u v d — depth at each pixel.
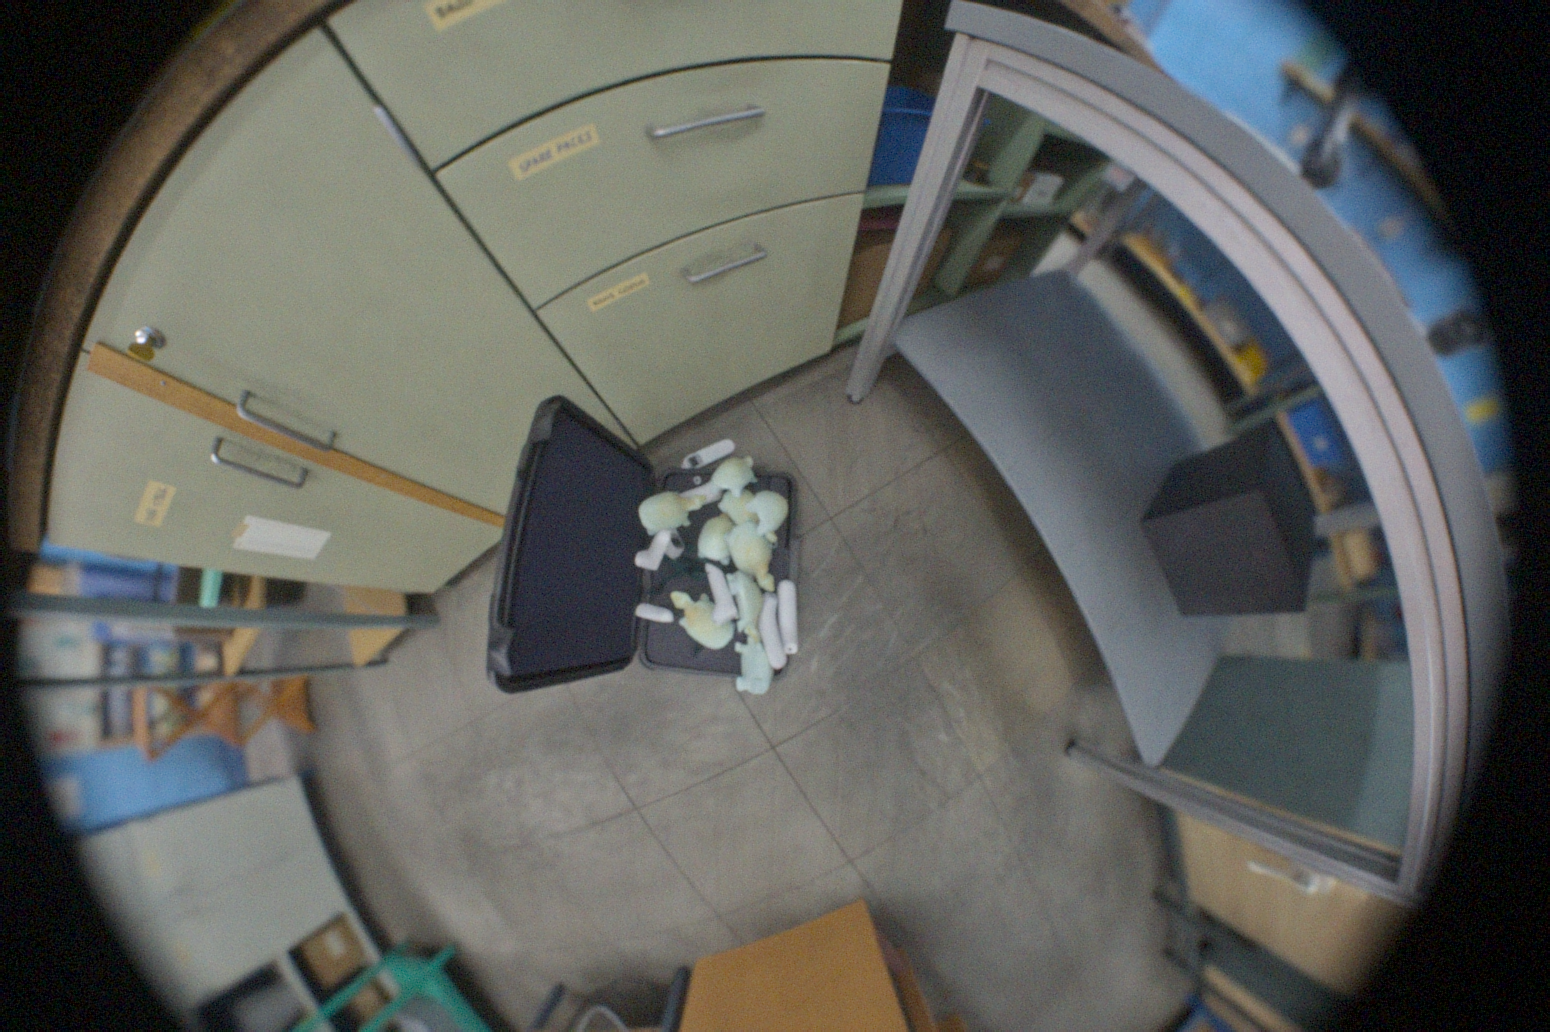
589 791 0.622
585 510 0.498
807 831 0.593
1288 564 0.187
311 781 0.540
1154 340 0.927
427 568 0.582
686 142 0.223
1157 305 1.008
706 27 0.114
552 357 0.399
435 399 0.321
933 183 0.267
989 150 0.404
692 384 0.641
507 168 0.163
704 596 0.632
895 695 0.662
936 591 0.711
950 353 0.588
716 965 0.460
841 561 0.734
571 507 0.468
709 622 0.580
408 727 0.646
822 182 0.332
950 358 0.585
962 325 0.608
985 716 0.636
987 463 0.779
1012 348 0.594
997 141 0.373
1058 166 0.483
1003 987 0.386
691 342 0.533
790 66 0.168
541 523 0.410
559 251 0.272
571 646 0.458
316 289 0.121
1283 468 0.222
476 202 0.172
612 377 0.505
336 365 0.186
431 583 0.635
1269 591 0.226
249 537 0.192
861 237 0.565
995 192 0.441
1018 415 0.552
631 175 0.234
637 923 0.524
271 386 0.136
